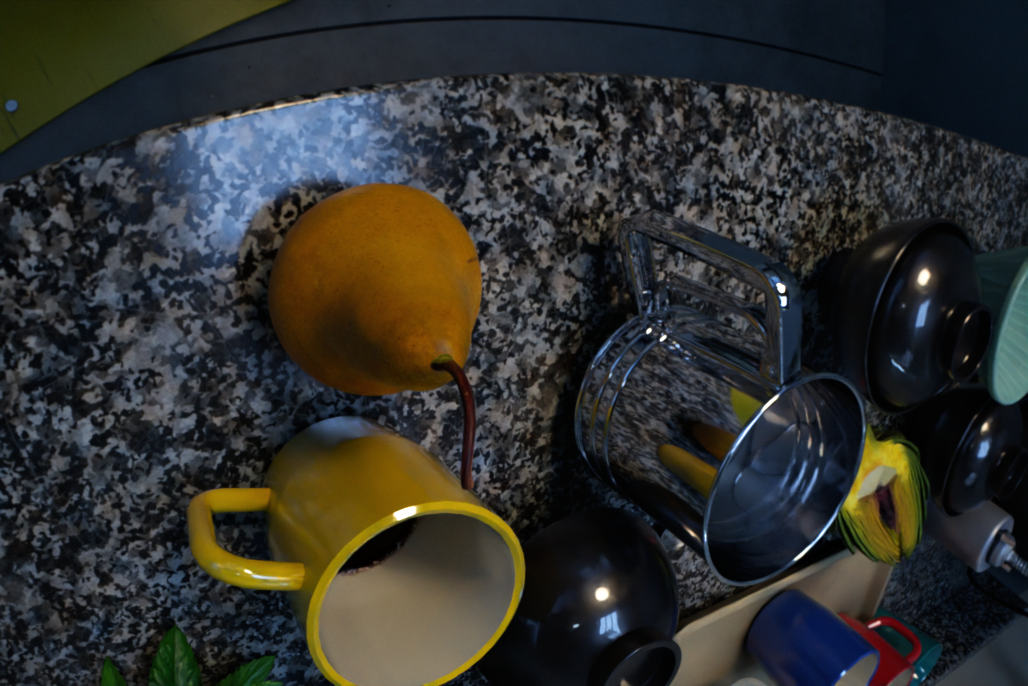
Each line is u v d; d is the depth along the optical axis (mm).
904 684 548
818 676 448
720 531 301
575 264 248
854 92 970
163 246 181
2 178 617
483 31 729
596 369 269
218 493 226
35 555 232
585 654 300
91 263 174
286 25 633
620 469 275
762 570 280
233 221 186
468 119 190
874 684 515
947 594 712
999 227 322
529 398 287
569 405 299
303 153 179
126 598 265
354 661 246
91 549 243
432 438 281
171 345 206
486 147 200
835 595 545
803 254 286
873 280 247
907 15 782
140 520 245
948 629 687
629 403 254
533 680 315
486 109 189
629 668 315
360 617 273
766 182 248
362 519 194
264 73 675
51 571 240
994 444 361
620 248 235
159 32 567
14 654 254
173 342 206
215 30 595
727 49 846
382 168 193
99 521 237
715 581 448
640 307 252
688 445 231
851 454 254
